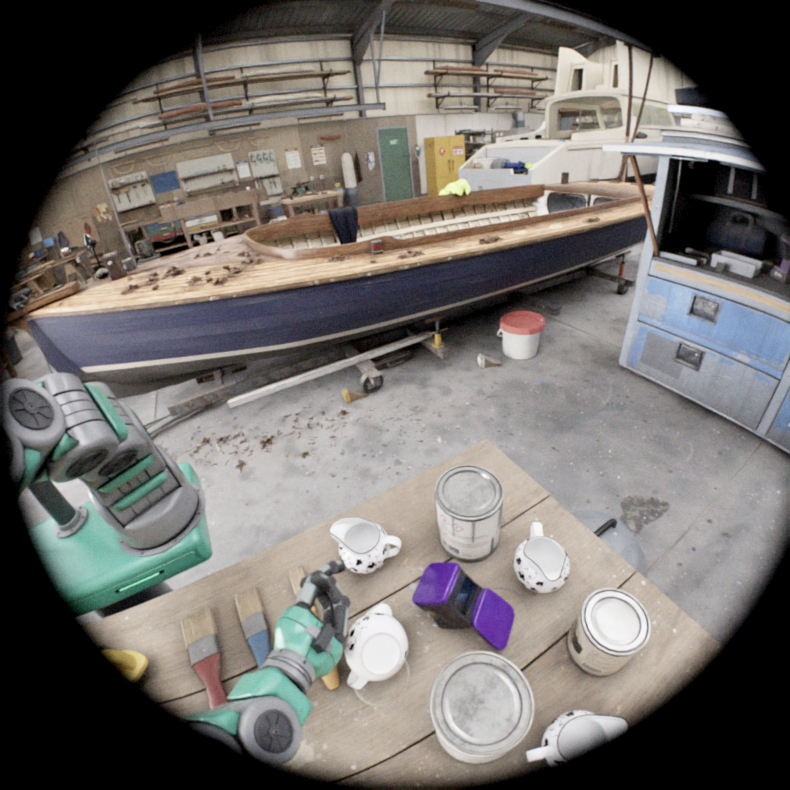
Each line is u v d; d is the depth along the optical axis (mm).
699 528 1391
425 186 10940
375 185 10179
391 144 9840
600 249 2642
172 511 613
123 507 552
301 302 1784
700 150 1075
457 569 497
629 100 4674
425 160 10545
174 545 615
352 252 1902
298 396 2523
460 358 2752
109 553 599
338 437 2122
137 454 478
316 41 7862
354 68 8588
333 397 2473
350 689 451
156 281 1824
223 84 6955
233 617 543
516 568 538
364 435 2115
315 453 2023
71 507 650
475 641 492
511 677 351
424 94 9787
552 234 2165
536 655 466
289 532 1605
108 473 454
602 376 2383
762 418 1669
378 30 7983
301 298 1769
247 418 2361
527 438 1969
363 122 9195
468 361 2704
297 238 3316
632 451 1806
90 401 399
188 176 7766
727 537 1328
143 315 1714
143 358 1990
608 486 1645
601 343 2746
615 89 5899
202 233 8159
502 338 2957
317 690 451
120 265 1958
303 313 1833
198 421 2381
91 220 7131
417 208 3673
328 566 502
